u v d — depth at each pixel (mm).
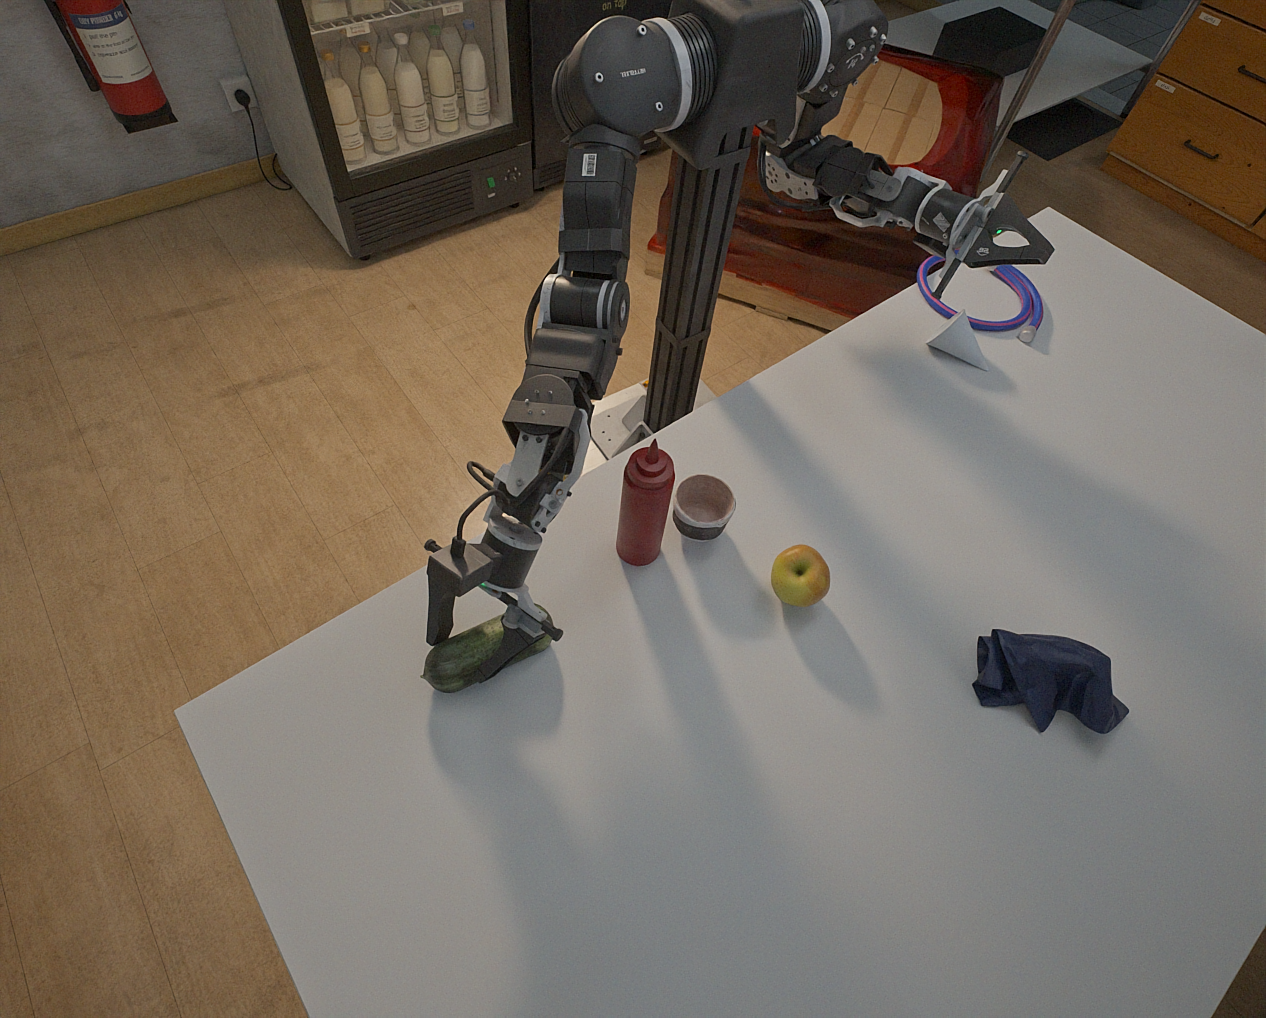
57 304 2122
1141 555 925
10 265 2202
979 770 752
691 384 1197
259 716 732
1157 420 1067
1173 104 2637
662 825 700
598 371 716
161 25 2076
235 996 1223
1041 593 882
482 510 1817
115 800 1381
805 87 826
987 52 2800
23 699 1476
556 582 843
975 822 722
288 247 2342
